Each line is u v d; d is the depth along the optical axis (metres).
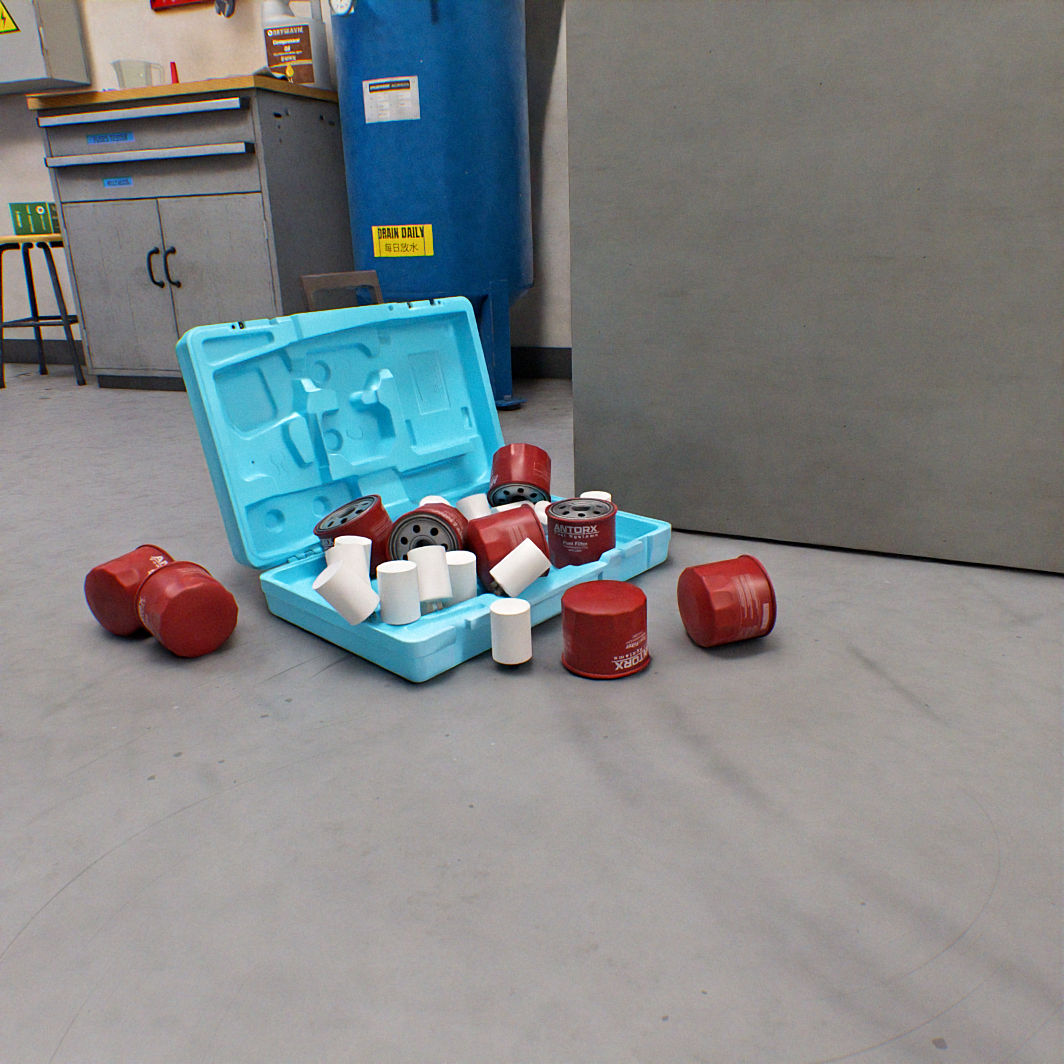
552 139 2.617
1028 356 1.137
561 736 0.877
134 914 0.668
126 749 0.883
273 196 2.521
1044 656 0.997
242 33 2.857
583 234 1.342
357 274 1.299
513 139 2.268
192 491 1.755
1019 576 1.212
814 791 0.780
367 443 1.342
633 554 1.224
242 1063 0.545
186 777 0.834
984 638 1.043
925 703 0.911
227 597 1.070
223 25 2.872
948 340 1.171
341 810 0.778
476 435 1.501
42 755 0.878
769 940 0.622
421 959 0.617
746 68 1.177
